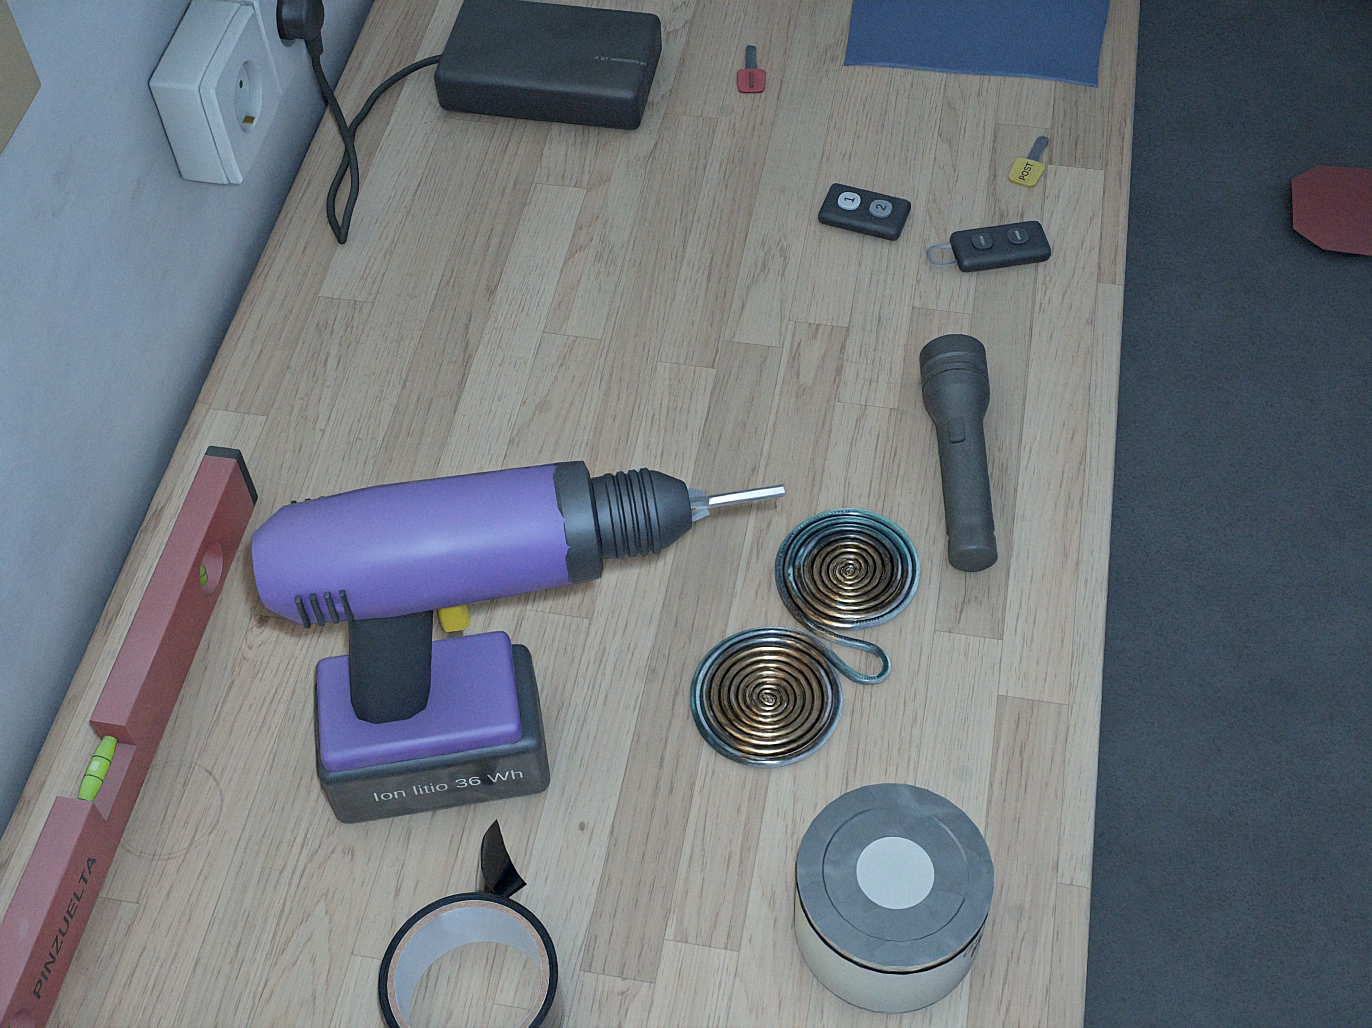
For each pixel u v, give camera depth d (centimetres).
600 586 110.5
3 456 98.4
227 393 120.6
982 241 124.9
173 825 101.7
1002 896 97.8
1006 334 121.8
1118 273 124.8
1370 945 188.5
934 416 114.9
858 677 105.6
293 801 102.4
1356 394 232.5
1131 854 195.3
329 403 119.9
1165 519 221.6
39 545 103.8
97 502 110.4
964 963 91.7
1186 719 205.0
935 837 92.2
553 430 117.9
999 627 108.0
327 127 136.0
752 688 105.5
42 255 99.7
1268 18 277.1
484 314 124.2
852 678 105.7
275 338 123.4
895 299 124.0
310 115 137.3
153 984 96.1
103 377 108.9
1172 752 202.5
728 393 119.4
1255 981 186.5
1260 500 222.9
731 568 111.1
